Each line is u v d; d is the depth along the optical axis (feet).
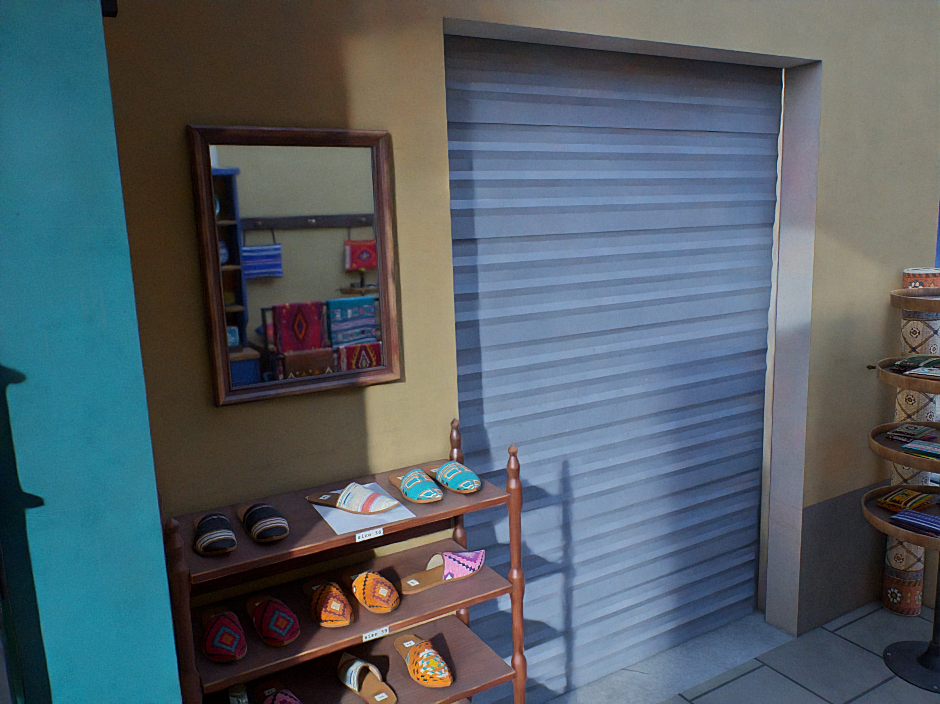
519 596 5.893
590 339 8.124
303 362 5.827
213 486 5.633
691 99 8.263
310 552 4.938
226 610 5.560
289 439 5.885
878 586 10.550
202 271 5.330
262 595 5.765
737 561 10.033
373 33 5.784
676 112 8.190
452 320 6.483
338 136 5.666
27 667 3.363
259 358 5.648
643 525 9.007
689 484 9.277
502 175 7.205
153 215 5.171
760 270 9.311
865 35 8.772
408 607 5.552
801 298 9.055
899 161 9.444
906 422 9.317
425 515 5.357
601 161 7.798
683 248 8.577
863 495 9.209
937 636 8.873
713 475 9.480
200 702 4.719
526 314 7.595
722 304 9.054
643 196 8.150
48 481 3.305
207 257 5.294
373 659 6.202
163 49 5.063
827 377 9.295
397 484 5.937
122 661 3.569
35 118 3.098
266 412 5.762
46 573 3.351
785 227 9.132
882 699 8.447
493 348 7.497
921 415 9.610
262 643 5.145
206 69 5.216
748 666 9.144
